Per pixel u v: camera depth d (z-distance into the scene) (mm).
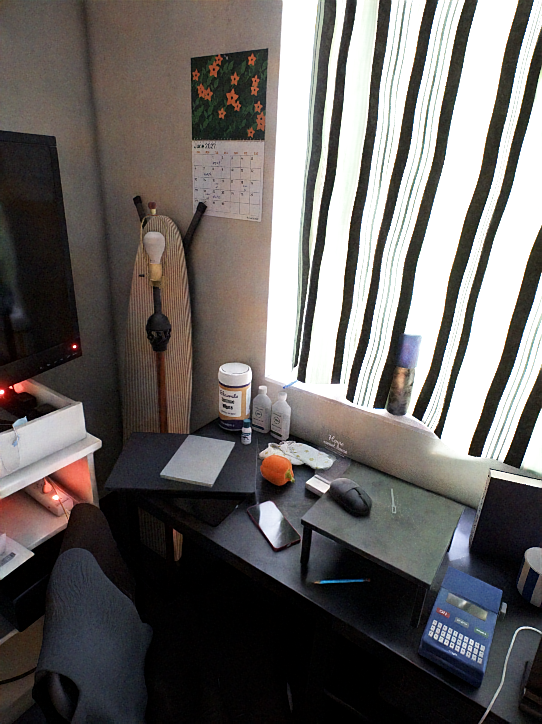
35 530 1275
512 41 973
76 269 1727
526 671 782
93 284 1805
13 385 1380
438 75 993
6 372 1267
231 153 1340
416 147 1062
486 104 1023
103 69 1539
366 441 1365
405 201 1110
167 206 1553
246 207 1365
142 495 1180
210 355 1646
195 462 1270
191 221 1484
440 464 1246
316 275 1303
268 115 1238
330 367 1428
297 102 1280
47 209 1288
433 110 1019
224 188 1391
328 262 1278
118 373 2022
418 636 850
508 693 762
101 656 843
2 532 1262
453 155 1071
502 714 732
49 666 744
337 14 1189
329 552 1030
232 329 1546
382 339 1248
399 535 919
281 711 993
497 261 1020
